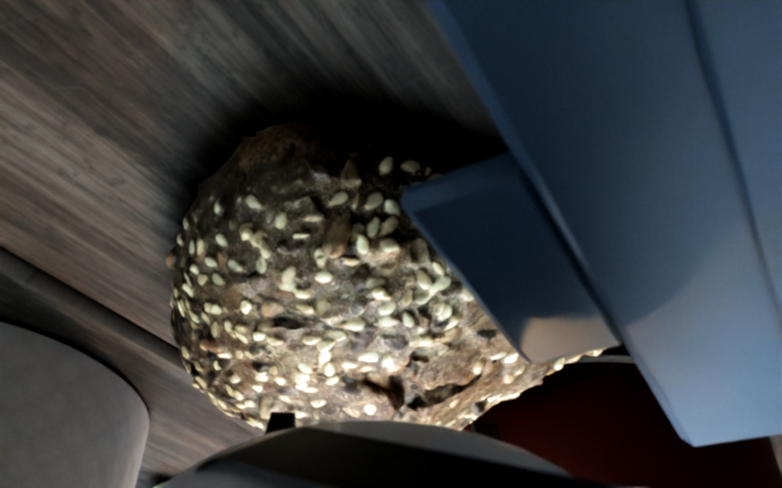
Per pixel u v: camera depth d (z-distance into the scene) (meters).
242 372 0.175
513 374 0.179
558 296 0.095
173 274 0.205
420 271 0.151
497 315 0.098
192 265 0.166
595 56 0.065
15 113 0.161
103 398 0.238
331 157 0.147
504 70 0.066
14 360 0.219
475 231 0.085
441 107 0.157
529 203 0.081
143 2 0.139
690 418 0.117
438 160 0.156
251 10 0.140
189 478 0.094
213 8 0.140
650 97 0.068
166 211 0.185
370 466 0.077
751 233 0.083
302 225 0.148
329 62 0.149
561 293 0.094
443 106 0.157
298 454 0.086
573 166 0.075
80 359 0.234
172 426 0.279
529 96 0.068
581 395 0.227
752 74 0.064
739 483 0.218
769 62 0.063
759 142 0.070
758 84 0.065
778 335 0.098
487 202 0.081
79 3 0.140
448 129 0.162
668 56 0.065
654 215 0.081
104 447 0.235
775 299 0.090
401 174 0.151
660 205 0.080
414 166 0.152
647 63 0.065
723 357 0.103
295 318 0.157
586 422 0.221
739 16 0.060
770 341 0.100
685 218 0.081
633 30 0.063
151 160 0.171
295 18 0.141
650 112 0.070
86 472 0.226
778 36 0.062
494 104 0.070
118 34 0.145
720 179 0.076
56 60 0.150
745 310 0.094
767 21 0.060
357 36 0.144
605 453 0.215
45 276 0.211
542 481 0.066
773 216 0.078
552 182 0.077
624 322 0.097
